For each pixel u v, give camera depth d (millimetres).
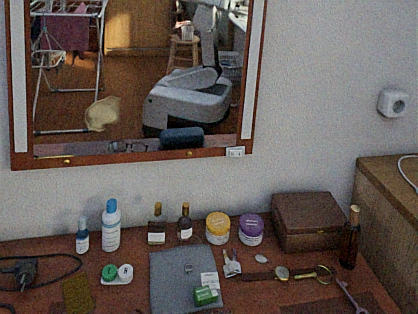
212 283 735
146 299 713
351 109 969
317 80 927
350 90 956
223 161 912
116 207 811
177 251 823
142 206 886
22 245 811
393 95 942
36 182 813
